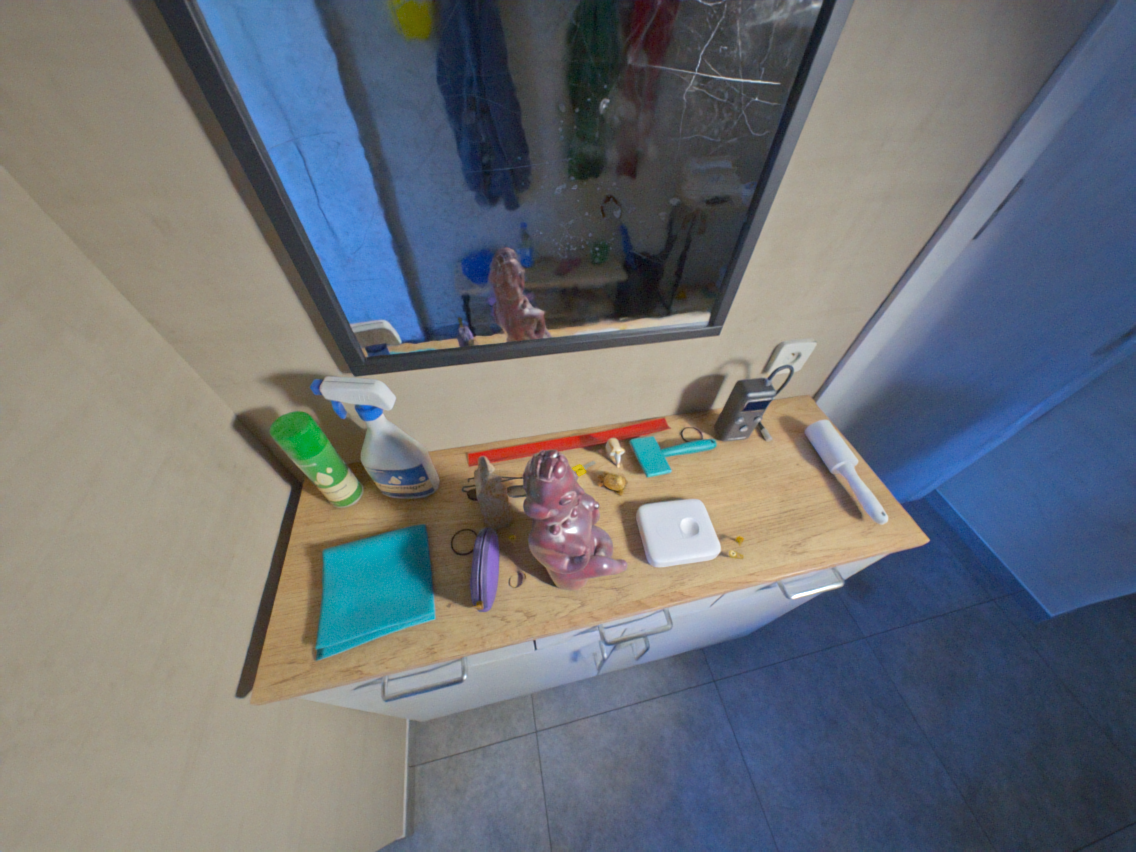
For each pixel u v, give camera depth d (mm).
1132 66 502
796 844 1067
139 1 295
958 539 1683
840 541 691
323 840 667
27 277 353
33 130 333
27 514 329
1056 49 468
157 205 391
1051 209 658
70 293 389
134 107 337
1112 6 435
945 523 1731
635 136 429
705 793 1126
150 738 404
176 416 496
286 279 473
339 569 607
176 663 446
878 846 1070
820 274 657
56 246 381
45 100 322
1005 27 438
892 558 1614
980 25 432
